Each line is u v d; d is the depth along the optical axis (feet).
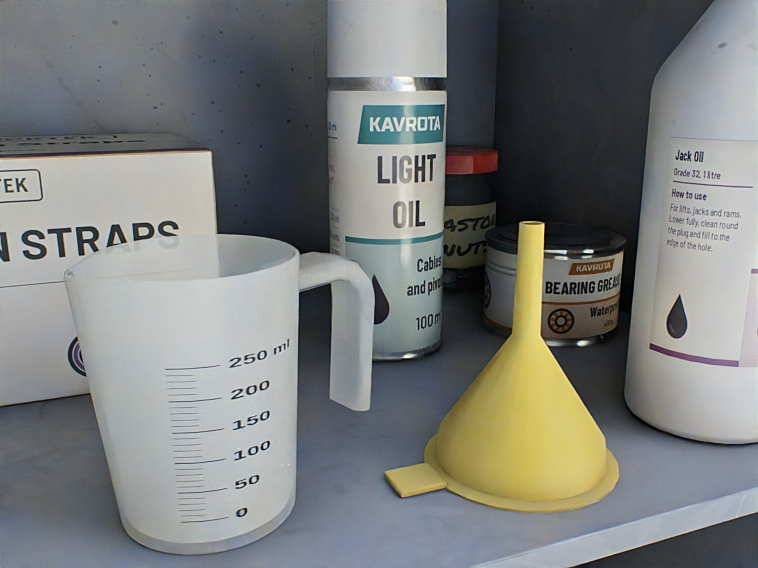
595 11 1.667
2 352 1.152
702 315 1.005
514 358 0.943
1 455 1.021
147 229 1.192
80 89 1.685
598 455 0.934
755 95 0.917
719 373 1.015
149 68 1.731
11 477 0.963
